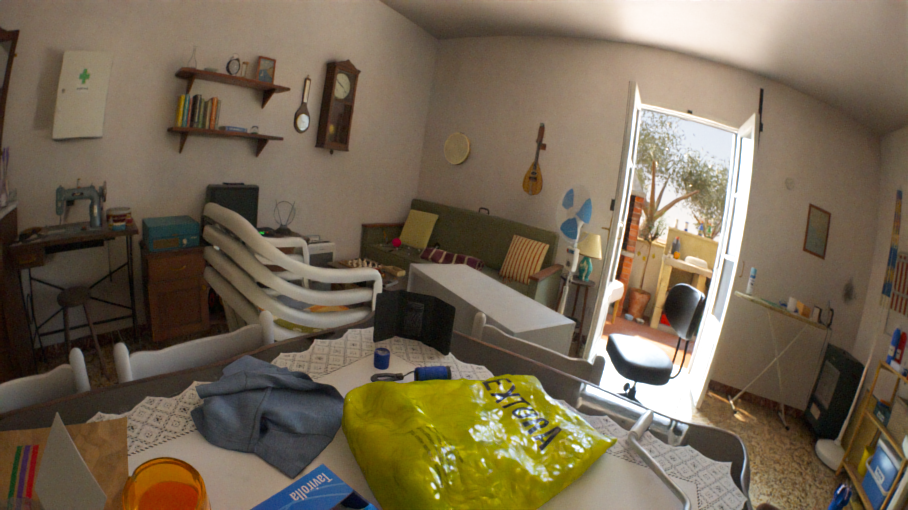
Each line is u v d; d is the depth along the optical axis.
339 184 3.171
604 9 2.283
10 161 0.638
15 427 0.155
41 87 0.730
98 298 1.356
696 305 1.587
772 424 1.955
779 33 1.341
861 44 0.698
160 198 1.743
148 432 0.332
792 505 1.080
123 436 0.298
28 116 0.697
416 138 3.984
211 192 1.763
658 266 4.487
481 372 0.737
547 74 3.201
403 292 0.807
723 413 2.169
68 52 0.789
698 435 0.568
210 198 1.771
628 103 2.329
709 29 1.857
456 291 1.397
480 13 2.960
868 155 1.339
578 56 2.999
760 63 1.841
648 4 1.958
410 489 0.319
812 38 1.103
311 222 2.989
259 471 0.363
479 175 3.749
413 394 0.494
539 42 3.192
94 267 1.368
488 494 0.352
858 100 1.148
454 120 3.843
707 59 2.299
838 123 1.544
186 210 1.942
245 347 0.706
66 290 1.075
